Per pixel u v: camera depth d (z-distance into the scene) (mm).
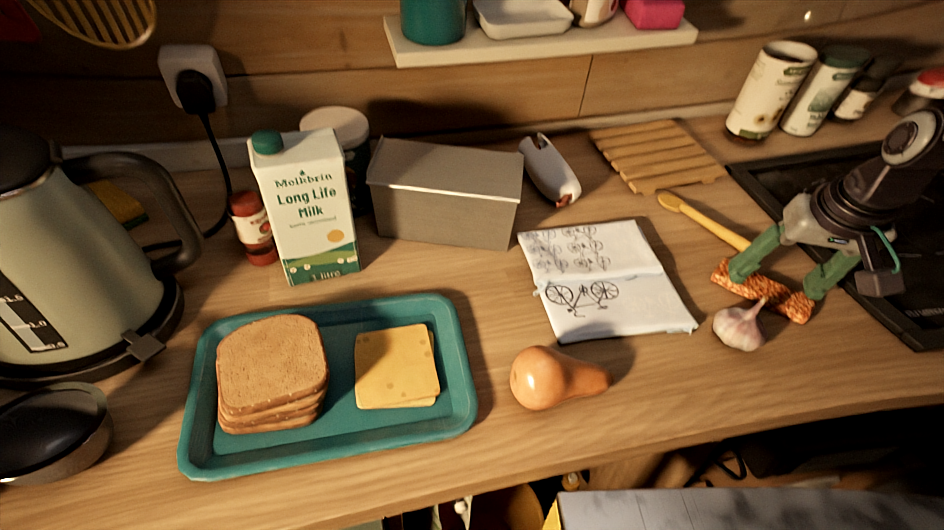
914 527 562
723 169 883
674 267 749
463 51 697
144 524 495
